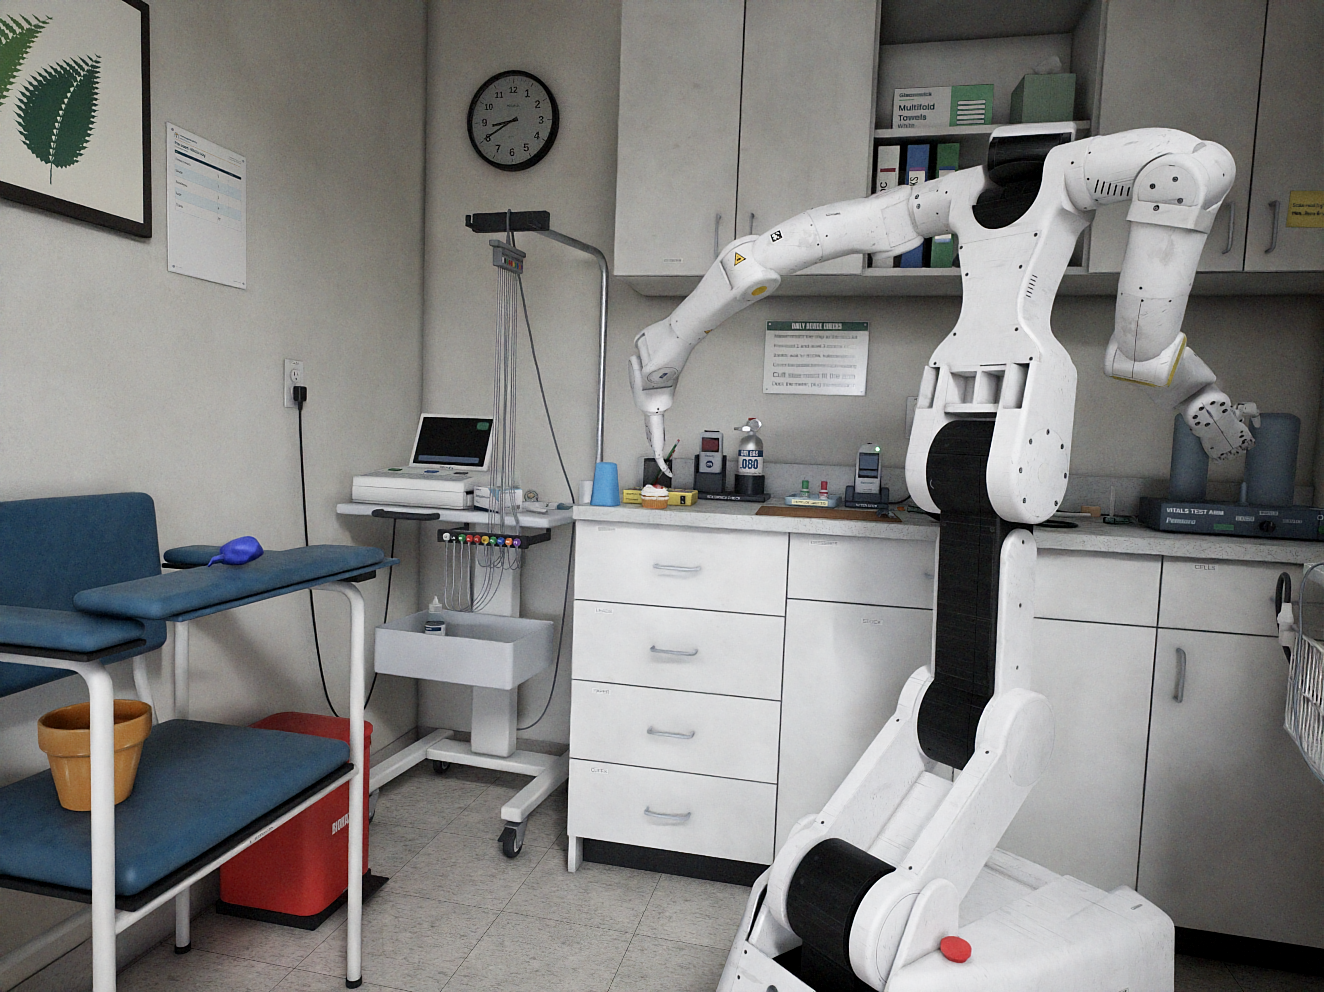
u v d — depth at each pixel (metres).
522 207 2.620
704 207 2.164
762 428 2.498
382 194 2.455
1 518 1.338
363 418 2.421
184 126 1.745
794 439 2.479
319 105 2.160
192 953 1.752
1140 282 1.245
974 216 1.406
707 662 1.988
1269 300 2.186
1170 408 1.575
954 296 2.356
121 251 1.614
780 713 1.966
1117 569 1.777
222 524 1.906
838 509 2.130
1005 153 1.378
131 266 1.637
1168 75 1.913
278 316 2.050
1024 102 2.062
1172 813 1.784
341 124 2.252
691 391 2.539
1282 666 1.720
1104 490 2.284
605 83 2.536
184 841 1.208
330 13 2.184
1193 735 1.765
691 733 1.992
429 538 2.764
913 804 1.429
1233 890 1.768
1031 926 1.268
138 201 1.621
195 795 1.323
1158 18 1.910
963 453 1.338
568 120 2.569
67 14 1.462
